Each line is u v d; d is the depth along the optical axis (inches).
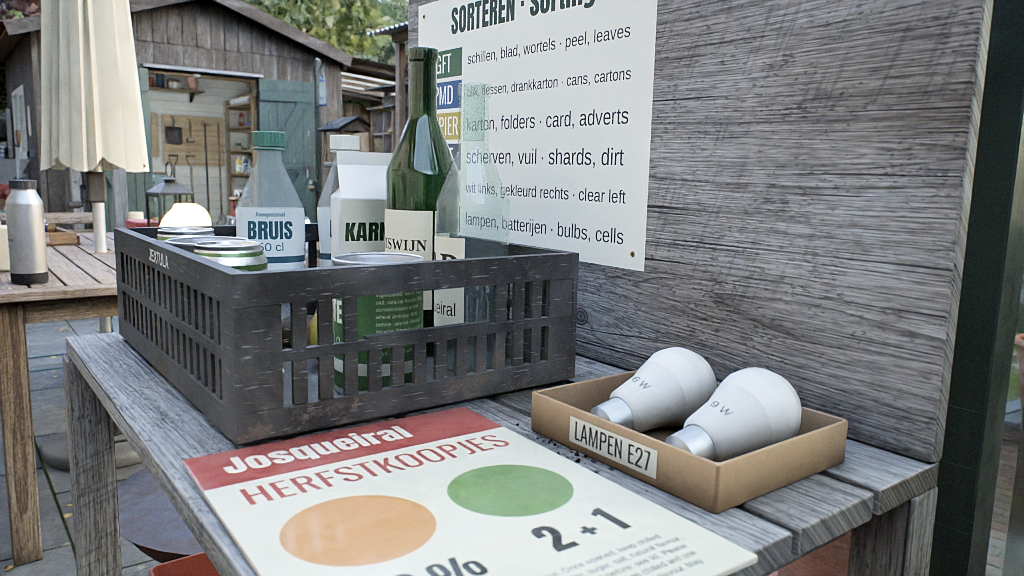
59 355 163.17
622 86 27.94
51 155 99.93
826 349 22.23
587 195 29.86
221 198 448.75
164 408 23.14
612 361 29.44
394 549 14.64
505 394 25.47
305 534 15.14
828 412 22.33
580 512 16.43
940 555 23.75
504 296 24.50
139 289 28.31
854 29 20.88
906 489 19.28
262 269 26.01
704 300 25.67
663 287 27.09
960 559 23.28
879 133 20.54
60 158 99.33
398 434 20.95
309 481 17.69
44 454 104.53
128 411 22.78
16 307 75.43
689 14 25.31
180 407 23.27
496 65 33.98
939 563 23.79
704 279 25.60
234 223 142.56
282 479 17.76
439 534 15.29
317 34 674.13
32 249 77.89
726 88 24.35
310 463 18.76
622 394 21.00
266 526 15.44
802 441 18.64
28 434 77.54
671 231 26.60
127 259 29.99
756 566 15.40
